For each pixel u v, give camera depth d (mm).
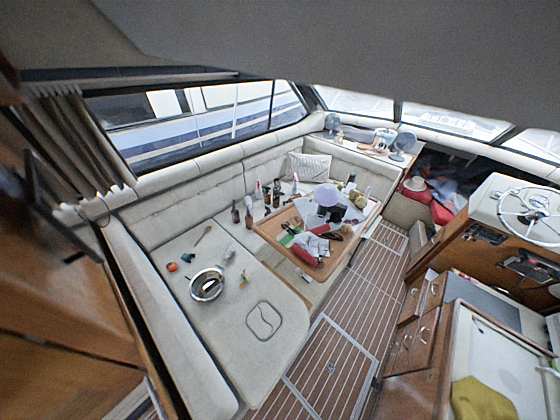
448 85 236
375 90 307
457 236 1433
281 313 1096
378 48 247
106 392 646
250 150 1646
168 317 711
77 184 824
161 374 609
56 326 417
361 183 2038
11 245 394
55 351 441
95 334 503
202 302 1112
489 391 774
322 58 313
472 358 877
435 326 1132
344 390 1322
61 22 639
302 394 1296
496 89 210
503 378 824
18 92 359
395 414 975
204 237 1486
